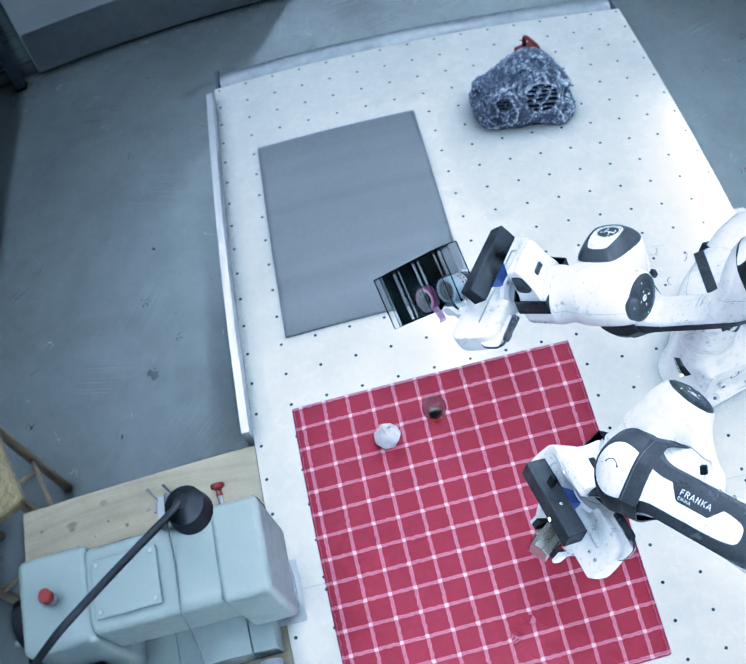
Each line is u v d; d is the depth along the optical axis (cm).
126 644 129.6
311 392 164.1
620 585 151.1
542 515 121.2
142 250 274.3
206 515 111.5
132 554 104.0
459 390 164.0
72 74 311.4
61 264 273.6
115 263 272.8
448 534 154.3
